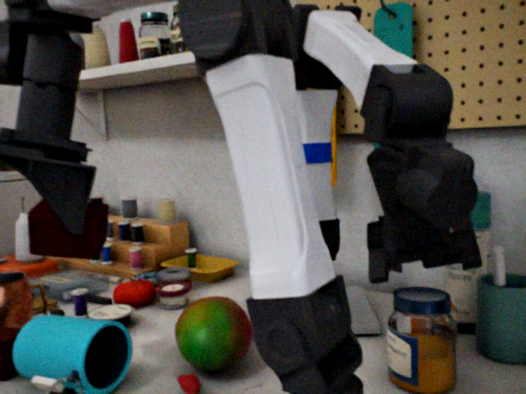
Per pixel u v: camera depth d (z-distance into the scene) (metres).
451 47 0.801
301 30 0.681
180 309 0.888
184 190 1.233
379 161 0.546
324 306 0.427
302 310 0.403
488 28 0.767
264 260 0.423
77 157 0.593
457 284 0.767
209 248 1.209
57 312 0.764
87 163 1.450
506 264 0.818
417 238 0.576
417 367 0.565
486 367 0.631
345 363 0.450
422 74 0.528
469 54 0.787
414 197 0.492
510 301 0.625
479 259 0.551
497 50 0.763
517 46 0.747
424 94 0.508
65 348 0.581
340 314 0.438
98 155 1.415
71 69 0.558
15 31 0.571
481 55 0.777
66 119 0.564
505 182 0.803
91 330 0.584
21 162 0.530
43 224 0.572
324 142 0.750
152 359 0.694
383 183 0.549
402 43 0.819
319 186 0.760
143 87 1.269
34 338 0.610
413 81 0.511
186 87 1.182
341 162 0.967
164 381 0.630
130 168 1.342
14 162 0.527
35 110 0.545
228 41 0.391
